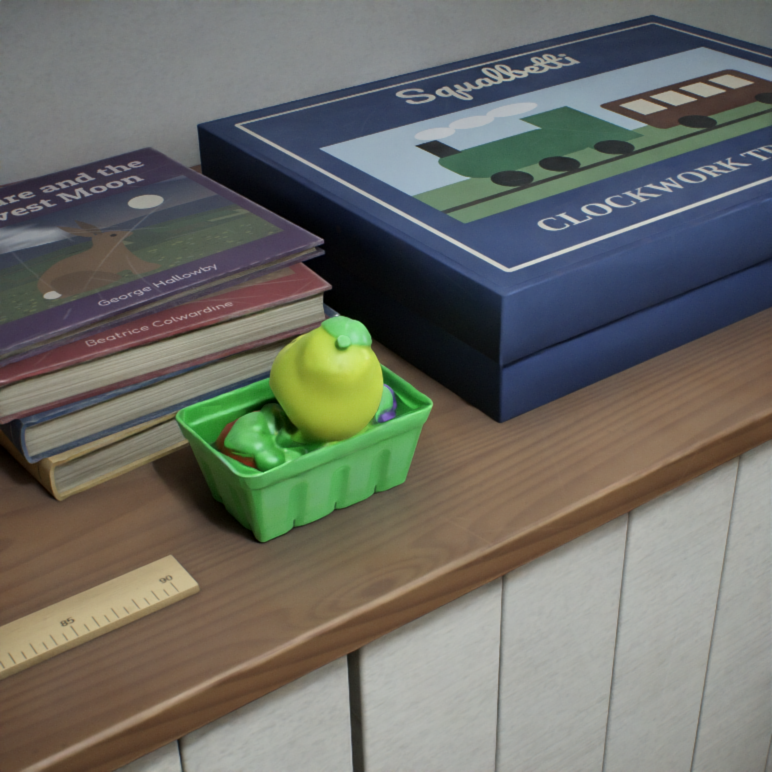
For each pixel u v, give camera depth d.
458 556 0.612
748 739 0.931
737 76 0.967
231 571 0.606
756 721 0.926
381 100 0.935
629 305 0.728
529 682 0.722
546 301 0.684
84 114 0.988
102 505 0.654
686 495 0.737
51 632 0.564
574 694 0.757
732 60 1.002
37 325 0.652
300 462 0.597
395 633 0.631
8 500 0.659
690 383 0.744
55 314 0.662
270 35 1.055
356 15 1.097
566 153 0.835
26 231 0.755
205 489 0.664
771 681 0.912
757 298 0.809
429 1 1.136
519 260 0.698
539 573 0.682
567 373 0.727
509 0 1.190
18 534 0.634
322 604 0.584
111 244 0.736
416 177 0.804
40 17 0.935
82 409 0.653
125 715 0.527
